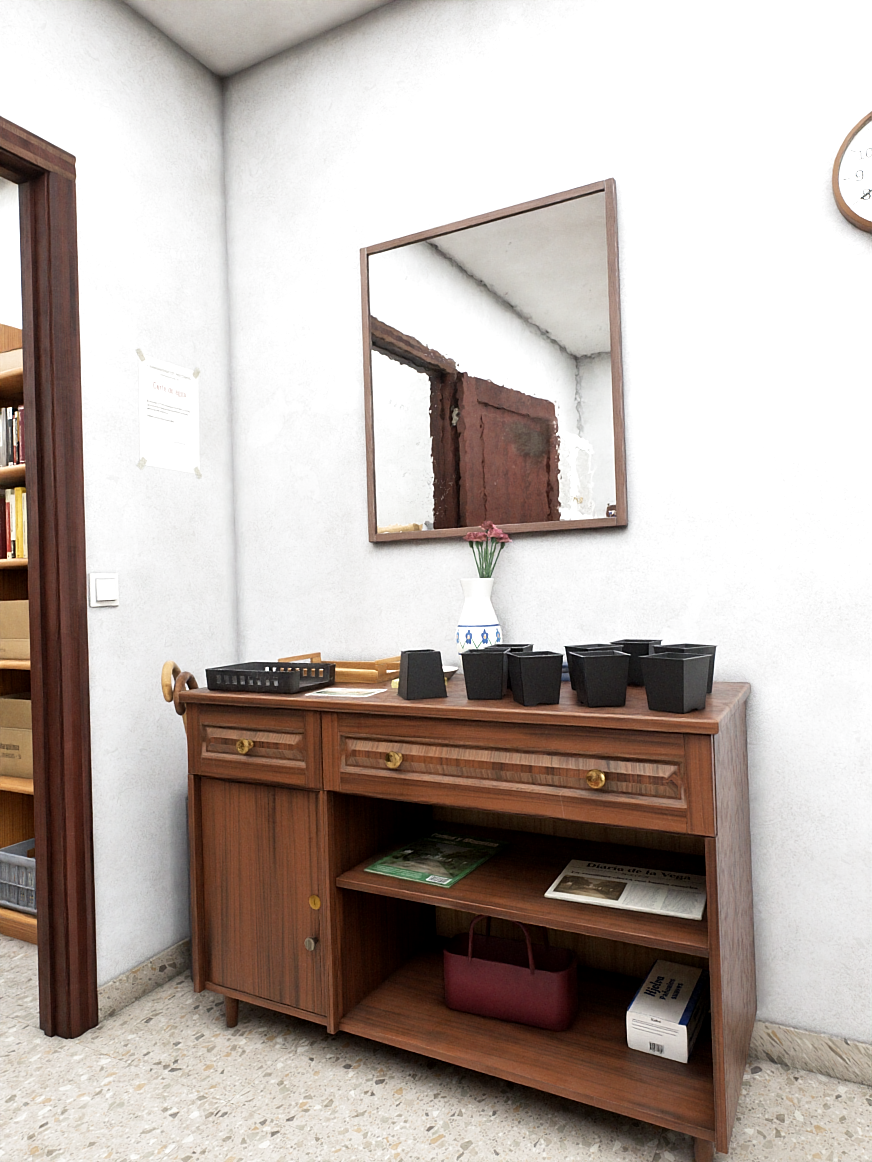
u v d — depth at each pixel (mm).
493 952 1700
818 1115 1442
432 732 1470
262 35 2152
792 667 1591
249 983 1717
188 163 2197
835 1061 1546
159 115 2108
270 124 2242
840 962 1551
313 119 2168
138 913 1955
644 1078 1386
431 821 1966
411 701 1508
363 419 2092
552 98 1833
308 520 2182
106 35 1962
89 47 1915
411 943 1868
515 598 1883
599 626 1784
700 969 1625
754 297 1623
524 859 1676
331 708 1567
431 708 1456
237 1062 1662
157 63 2108
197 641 2164
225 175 2325
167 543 2081
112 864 1892
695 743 1240
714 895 1227
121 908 1911
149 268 2059
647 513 1730
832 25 1551
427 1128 1441
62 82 1844
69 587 1796
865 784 1529
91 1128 1471
